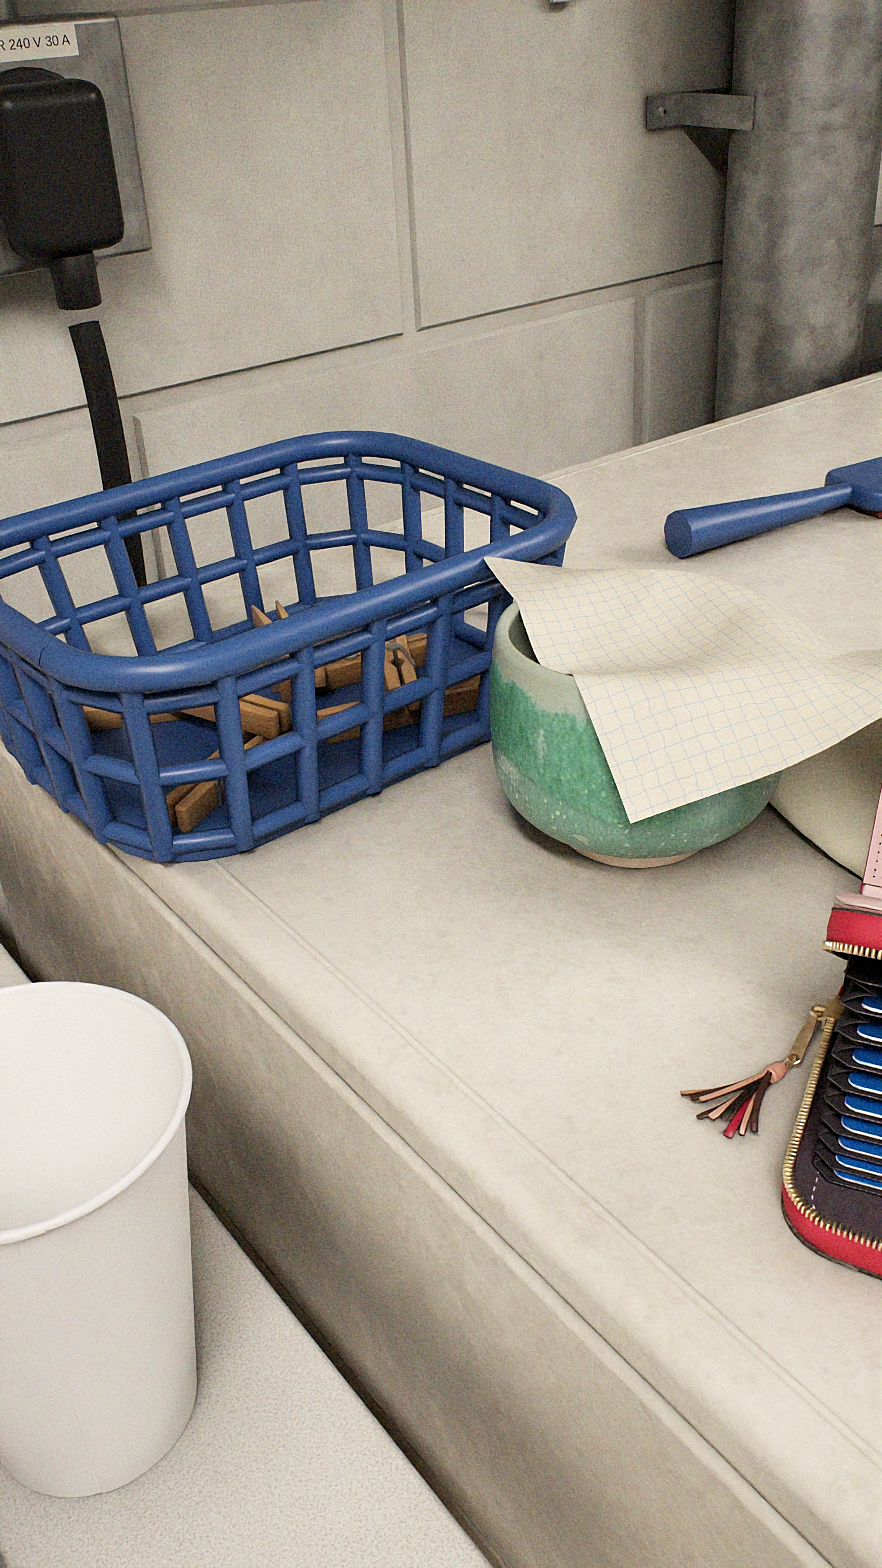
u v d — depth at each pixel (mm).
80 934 615
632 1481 350
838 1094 349
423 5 813
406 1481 380
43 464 784
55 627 573
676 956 432
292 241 821
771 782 451
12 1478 386
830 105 885
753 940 437
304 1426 395
